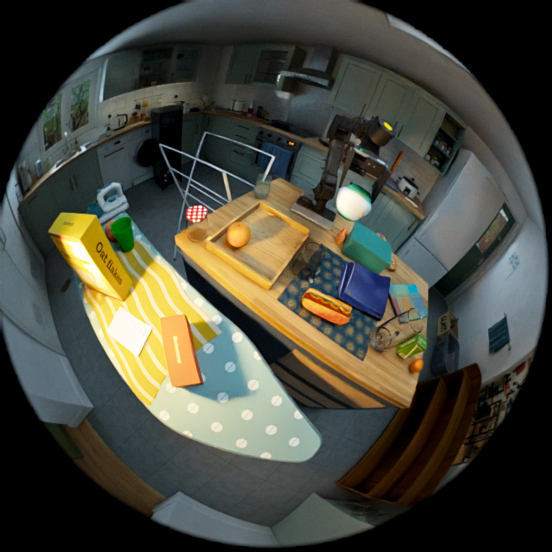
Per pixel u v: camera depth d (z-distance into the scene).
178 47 0.883
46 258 1.018
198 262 0.573
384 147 1.675
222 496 0.497
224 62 1.735
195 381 0.321
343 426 1.018
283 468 0.757
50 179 0.691
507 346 0.493
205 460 0.699
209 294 0.688
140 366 0.353
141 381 0.331
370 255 0.644
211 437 0.300
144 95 1.388
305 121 2.026
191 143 2.398
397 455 0.695
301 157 1.890
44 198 0.715
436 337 1.704
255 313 0.541
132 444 0.572
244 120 1.879
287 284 0.572
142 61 0.802
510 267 0.801
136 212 1.783
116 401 0.740
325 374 0.520
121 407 0.730
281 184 0.924
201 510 0.297
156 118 1.341
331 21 0.343
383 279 0.654
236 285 0.531
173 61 1.077
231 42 1.239
